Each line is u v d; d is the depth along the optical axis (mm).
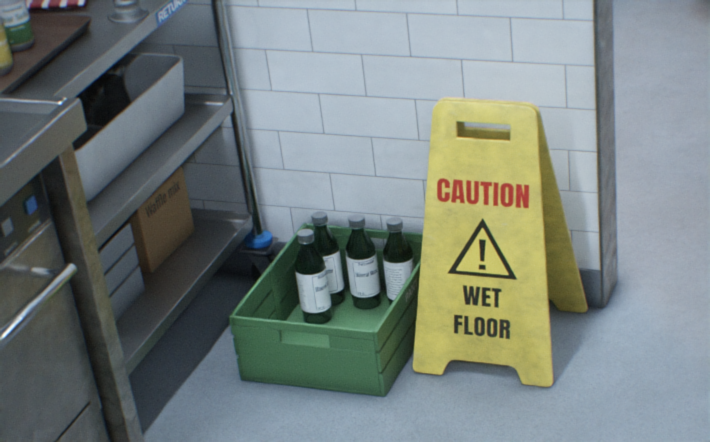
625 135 4138
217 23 3240
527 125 3024
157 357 3428
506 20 3121
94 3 3094
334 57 3288
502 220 3111
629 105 4287
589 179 3274
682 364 3247
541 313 3158
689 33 4661
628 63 4517
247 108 3428
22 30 2885
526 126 3025
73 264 2564
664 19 4764
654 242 3667
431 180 3127
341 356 3205
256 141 3471
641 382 3206
